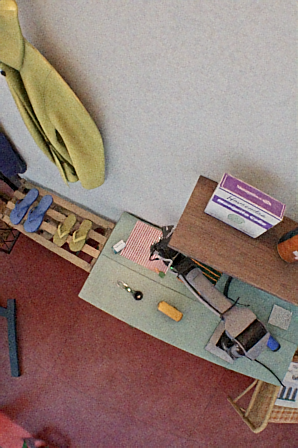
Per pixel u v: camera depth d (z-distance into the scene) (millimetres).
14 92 365
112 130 536
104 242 1310
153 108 410
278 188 439
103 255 1007
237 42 227
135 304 947
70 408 1487
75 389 1539
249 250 484
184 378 1573
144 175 676
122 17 254
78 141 547
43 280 1791
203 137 421
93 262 1289
